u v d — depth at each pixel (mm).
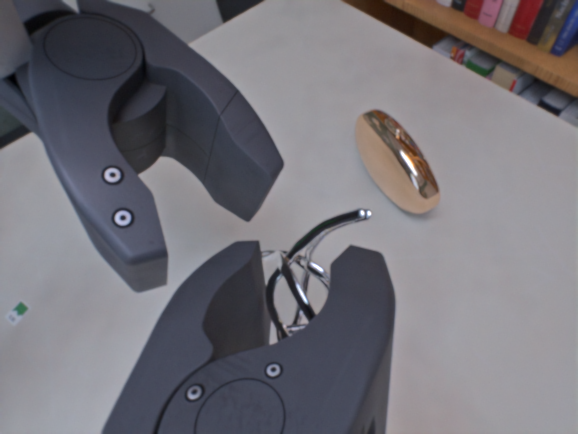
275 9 840
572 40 617
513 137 564
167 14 920
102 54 166
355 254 165
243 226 551
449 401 398
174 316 128
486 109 600
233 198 217
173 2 911
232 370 107
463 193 526
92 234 160
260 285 185
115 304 516
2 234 611
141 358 114
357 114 635
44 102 148
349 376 103
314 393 99
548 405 384
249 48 778
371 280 143
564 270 452
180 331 122
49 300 534
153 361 112
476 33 701
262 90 703
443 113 609
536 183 518
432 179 436
